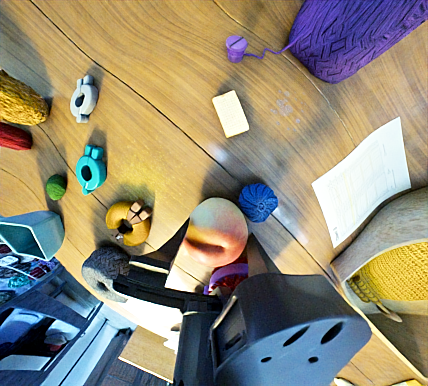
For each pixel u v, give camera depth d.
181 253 0.259
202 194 0.225
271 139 0.195
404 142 0.167
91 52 0.164
